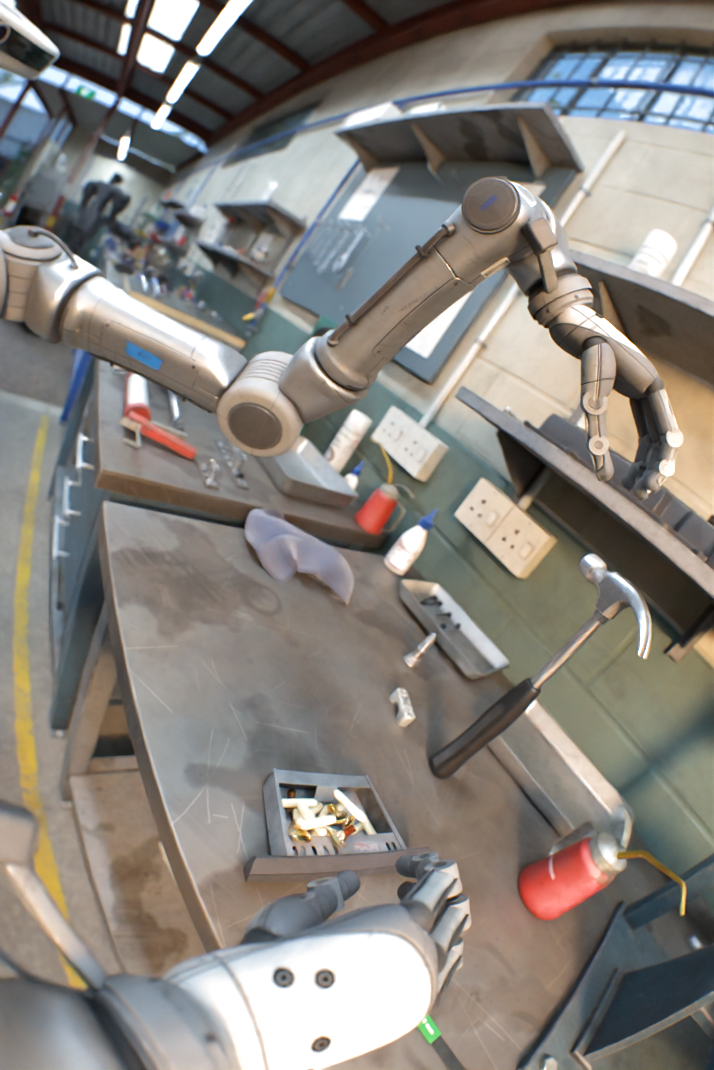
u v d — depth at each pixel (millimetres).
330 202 1661
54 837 731
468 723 613
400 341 398
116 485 646
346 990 97
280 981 93
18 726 900
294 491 953
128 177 6945
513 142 892
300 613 620
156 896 652
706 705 548
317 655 561
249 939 115
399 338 390
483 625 887
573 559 776
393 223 1308
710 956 192
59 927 75
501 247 296
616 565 714
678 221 667
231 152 3753
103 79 3615
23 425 1993
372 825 364
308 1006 88
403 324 371
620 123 762
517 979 259
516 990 247
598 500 538
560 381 852
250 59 2762
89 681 633
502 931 310
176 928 611
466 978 249
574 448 601
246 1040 72
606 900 394
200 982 86
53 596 1146
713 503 603
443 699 634
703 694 556
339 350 405
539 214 279
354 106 1872
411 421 1076
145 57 3016
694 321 486
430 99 1376
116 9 1974
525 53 1026
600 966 281
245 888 256
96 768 827
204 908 226
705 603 587
